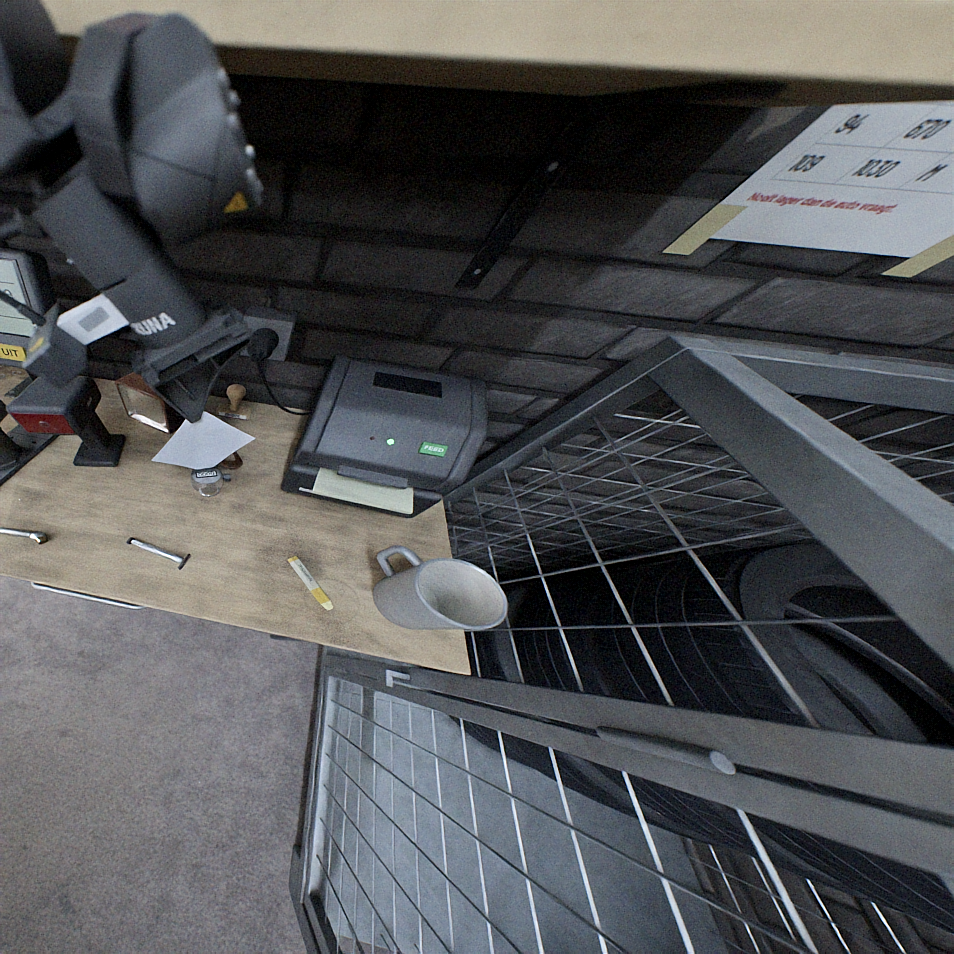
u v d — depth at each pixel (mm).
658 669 491
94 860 839
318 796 830
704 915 757
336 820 830
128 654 1155
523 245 324
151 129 137
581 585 732
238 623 338
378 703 1001
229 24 141
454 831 827
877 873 352
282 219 346
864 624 603
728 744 232
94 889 808
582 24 126
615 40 127
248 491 455
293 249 367
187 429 348
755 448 264
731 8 117
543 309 375
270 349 413
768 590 458
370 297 400
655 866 804
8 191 373
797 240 283
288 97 268
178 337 231
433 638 337
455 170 288
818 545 521
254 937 773
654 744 260
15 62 122
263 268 391
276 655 1176
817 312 325
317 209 331
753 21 119
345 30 137
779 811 207
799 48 121
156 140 138
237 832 884
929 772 167
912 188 246
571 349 406
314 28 138
